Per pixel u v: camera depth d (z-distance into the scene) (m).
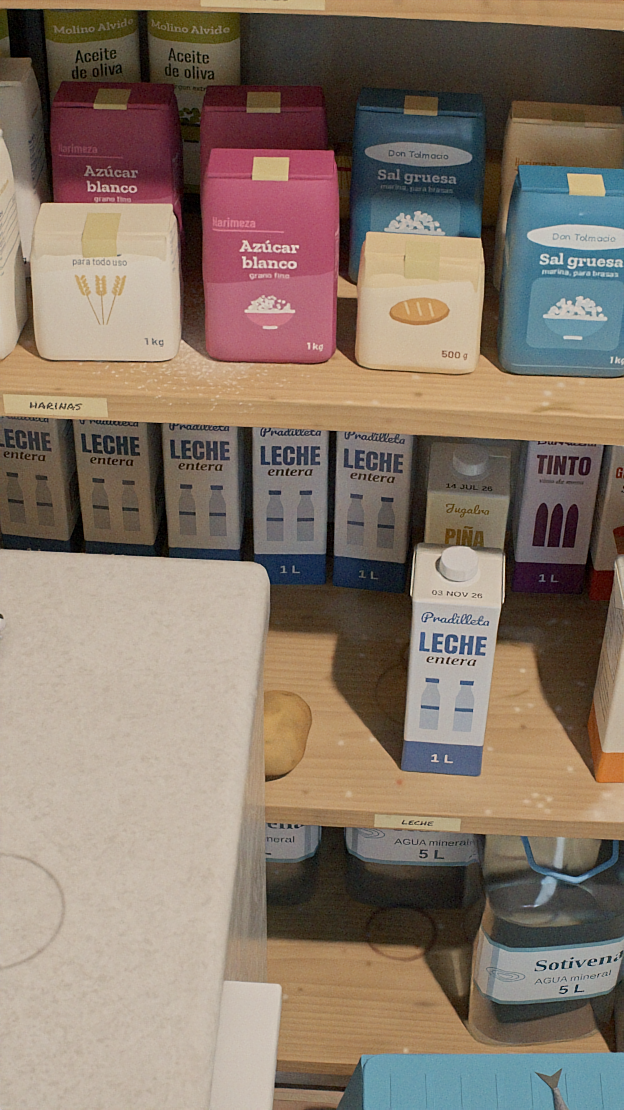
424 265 1.202
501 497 1.515
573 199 1.167
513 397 1.241
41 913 1.040
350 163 1.420
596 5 1.020
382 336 1.240
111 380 1.252
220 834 1.089
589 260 1.190
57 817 1.096
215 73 1.324
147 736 1.148
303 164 1.184
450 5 1.027
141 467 1.652
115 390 1.243
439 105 1.252
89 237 1.203
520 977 1.727
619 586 1.434
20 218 1.307
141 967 1.013
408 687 1.488
